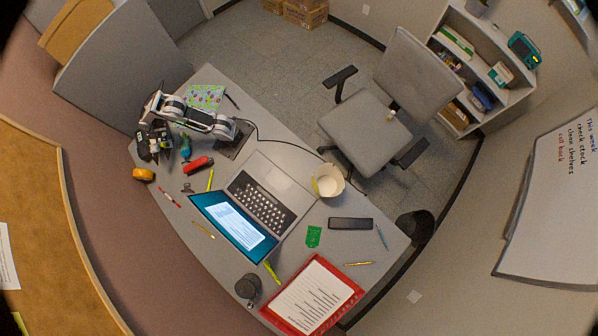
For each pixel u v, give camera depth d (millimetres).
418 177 1552
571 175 328
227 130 725
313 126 1654
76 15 231
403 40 745
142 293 362
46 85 274
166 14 1540
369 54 1834
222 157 844
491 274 574
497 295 467
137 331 246
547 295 219
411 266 1290
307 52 1838
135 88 810
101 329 157
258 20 1987
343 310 700
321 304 689
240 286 638
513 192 765
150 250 536
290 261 750
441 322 635
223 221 617
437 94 797
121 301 276
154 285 428
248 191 794
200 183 821
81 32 325
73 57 347
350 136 1138
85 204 363
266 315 663
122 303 274
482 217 936
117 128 857
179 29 1872
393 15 1359
